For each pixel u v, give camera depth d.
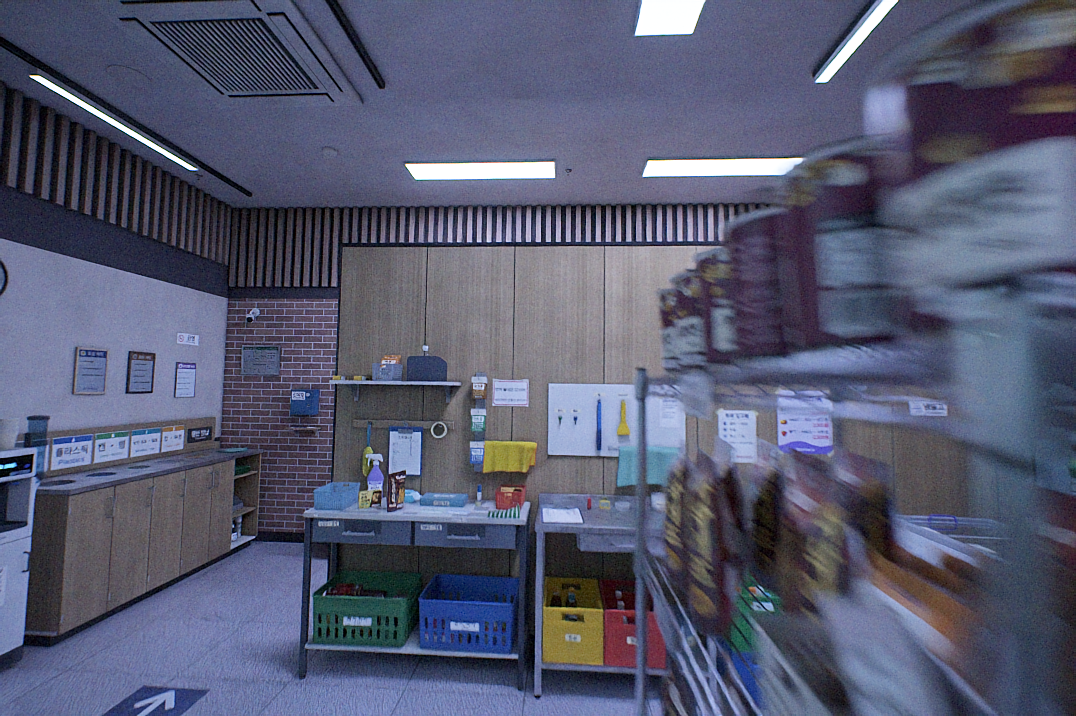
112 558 3.172
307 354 4.888
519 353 2.990
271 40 2.480
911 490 2.794
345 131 3.454
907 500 2.792
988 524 0.155
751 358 0.465
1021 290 0.151
